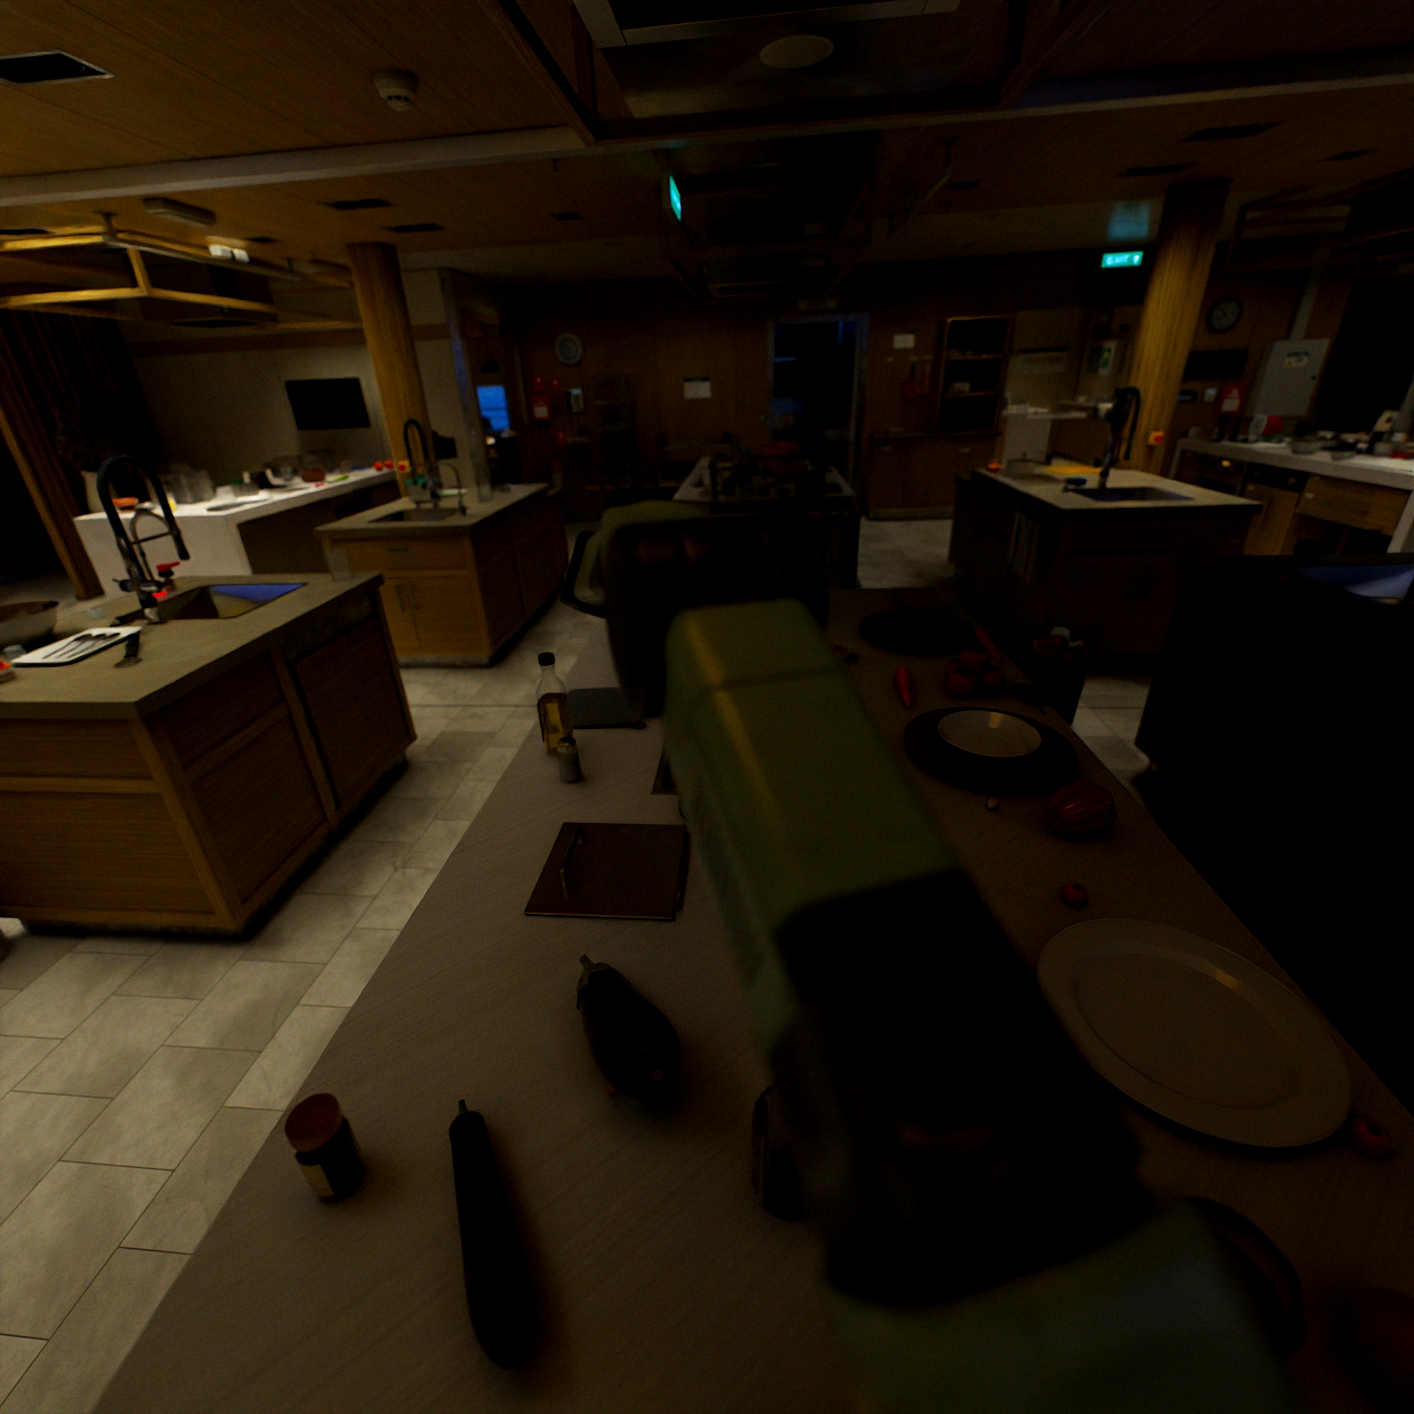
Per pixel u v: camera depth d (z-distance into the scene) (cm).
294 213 354.3
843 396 849.1
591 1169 62.6
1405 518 376.7
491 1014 78.5
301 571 554.7
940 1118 16.8
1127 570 352.3
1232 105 266.2
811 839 22.0
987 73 225.7
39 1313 129.9
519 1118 67.2
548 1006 79.2
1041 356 1189.8
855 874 21.3
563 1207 59.8
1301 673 195.3
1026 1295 14.4
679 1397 48.3
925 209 416.2
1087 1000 75.6
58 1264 137.2
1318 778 189.5
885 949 19.7
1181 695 253.1
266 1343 52.1
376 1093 70.3
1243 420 728.2
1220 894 216.1
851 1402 47.6
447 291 602.1
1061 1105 16.7
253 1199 61.5
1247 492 503.2
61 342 590.7
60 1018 192.7
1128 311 1035.1
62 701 173.9
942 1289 15.3
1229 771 227.1
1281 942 197.5
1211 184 376.9
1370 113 283.4
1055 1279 14.5
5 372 547.8
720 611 29.3
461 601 397.1
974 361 727.2
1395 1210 56.7
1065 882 94.1
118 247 410.1
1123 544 348.0
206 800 198.3
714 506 396.2
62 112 220.2
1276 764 205.0
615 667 36.8
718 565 30.2
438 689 393.0
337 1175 59.9
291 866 232.9
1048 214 503.6
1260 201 489.3
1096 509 338.7
